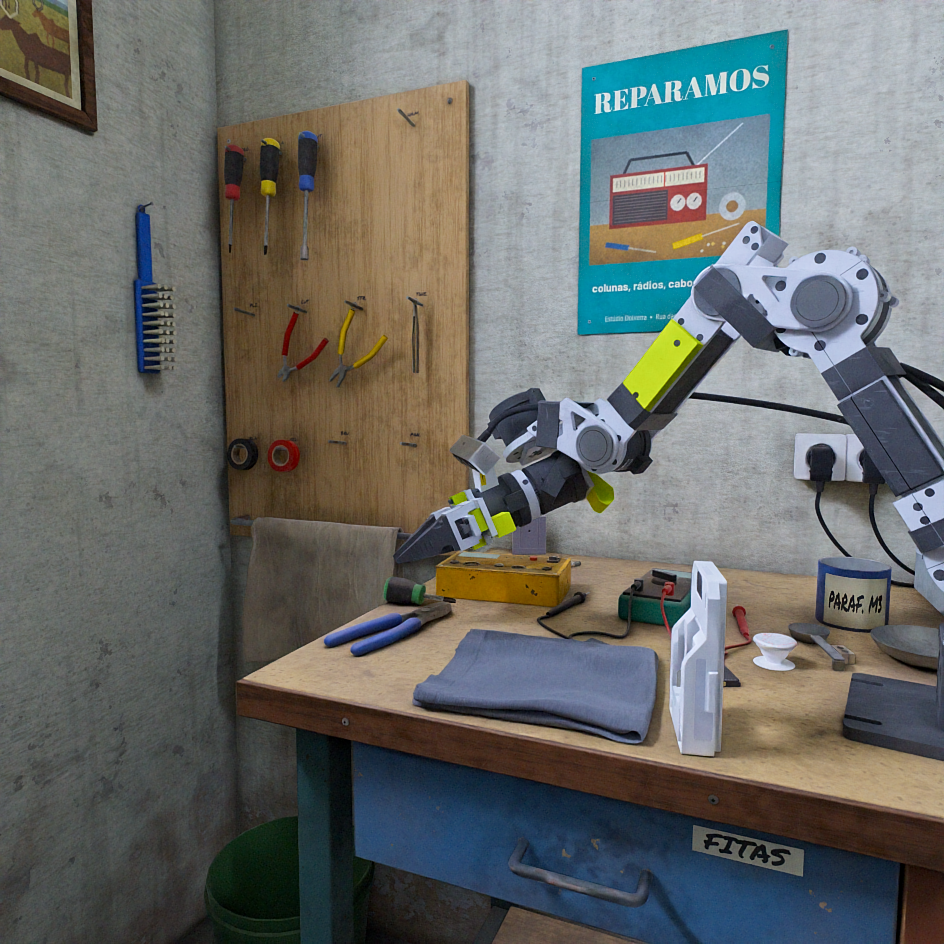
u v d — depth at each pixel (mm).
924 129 941
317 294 1319
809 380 1022
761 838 500
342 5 1266
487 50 1168
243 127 1352
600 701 557
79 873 1176
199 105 1353
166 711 1337
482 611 857
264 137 1335
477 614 844
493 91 1170
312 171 1256
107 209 1176
